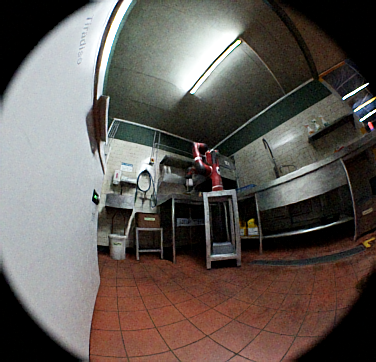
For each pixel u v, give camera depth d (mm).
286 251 926
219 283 653
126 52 799
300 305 150
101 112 303
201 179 2368
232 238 1273
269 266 726
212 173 1440
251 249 1477
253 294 414
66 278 120
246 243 1846
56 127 106
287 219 1371
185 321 281
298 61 573
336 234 550
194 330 219
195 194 2478
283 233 1043
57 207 153
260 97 1597
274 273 572
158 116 2157
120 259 1105
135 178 1807
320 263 346
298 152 1308
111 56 759
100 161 551
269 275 573
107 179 1665
